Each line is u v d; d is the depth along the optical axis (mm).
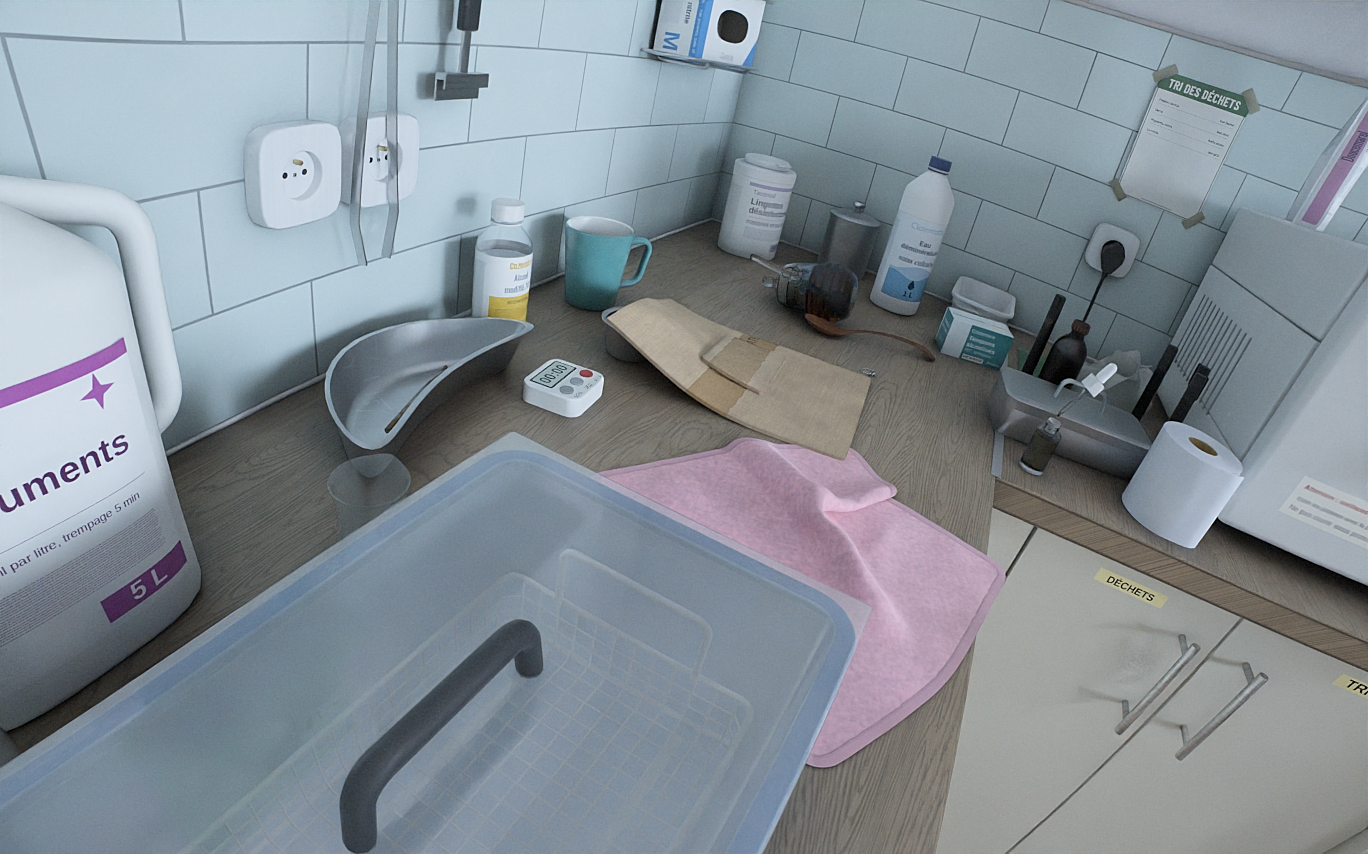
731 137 1243
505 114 674
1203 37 828
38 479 243
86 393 253
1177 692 729
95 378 255
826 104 1140
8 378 219
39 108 298
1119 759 807
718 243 1179
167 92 355
